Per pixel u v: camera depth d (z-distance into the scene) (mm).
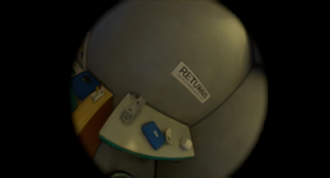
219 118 587
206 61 405
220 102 641
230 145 308
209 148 469
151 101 609
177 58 406
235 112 438
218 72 444
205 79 486
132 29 271
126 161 588
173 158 366
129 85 511
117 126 282
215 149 408
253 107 260
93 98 302
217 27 242
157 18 247
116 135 242
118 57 370
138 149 275
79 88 215
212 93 565
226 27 219
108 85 498
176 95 573
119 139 240
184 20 254
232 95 553
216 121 601
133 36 302
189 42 341
